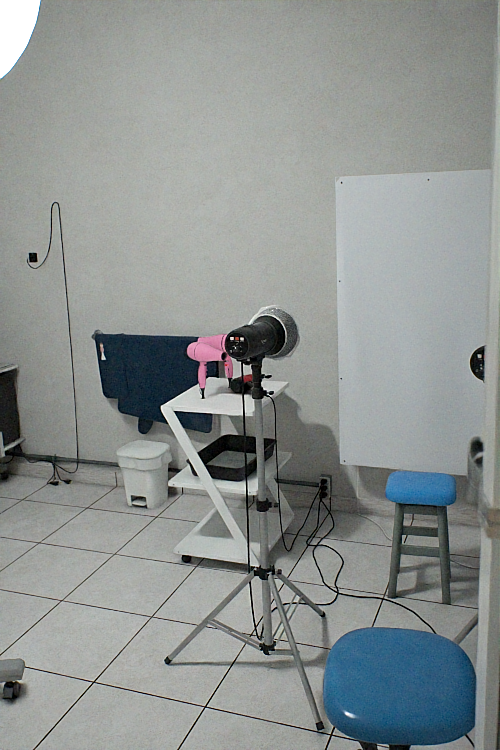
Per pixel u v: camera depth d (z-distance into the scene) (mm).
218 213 3935
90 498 4425
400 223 3426
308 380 3983
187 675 2767
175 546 3778
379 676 1940
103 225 4195
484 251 3326
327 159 3666
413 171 3537
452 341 3475
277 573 2680
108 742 2446
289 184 3763
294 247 3833
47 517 4189
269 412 4110
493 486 897
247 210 3875
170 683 2726
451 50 3354
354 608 3154
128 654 2909
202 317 4115
